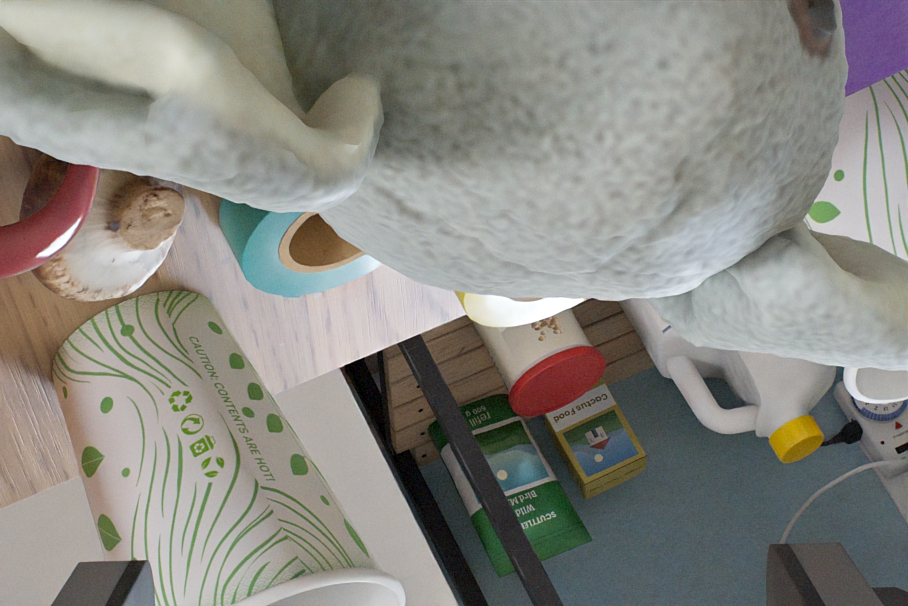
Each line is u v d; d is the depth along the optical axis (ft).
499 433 7.330
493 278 1.101
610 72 1.002
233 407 2.039
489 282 1.111
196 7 1.031
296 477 2.011
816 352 1.204
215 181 0.906
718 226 1.069
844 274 1.159
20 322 2.053
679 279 1.109
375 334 2.375
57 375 2.124
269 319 2.250
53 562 6.074
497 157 1.015
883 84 2.106
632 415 7.874
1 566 6.072
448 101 1.000
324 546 1.959
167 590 1.943
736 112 1.021
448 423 6.391
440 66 0.992
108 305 2.096
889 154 2.058
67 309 2.070
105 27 0.895
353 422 6.235
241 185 0.909
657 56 1.003
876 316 1.164
